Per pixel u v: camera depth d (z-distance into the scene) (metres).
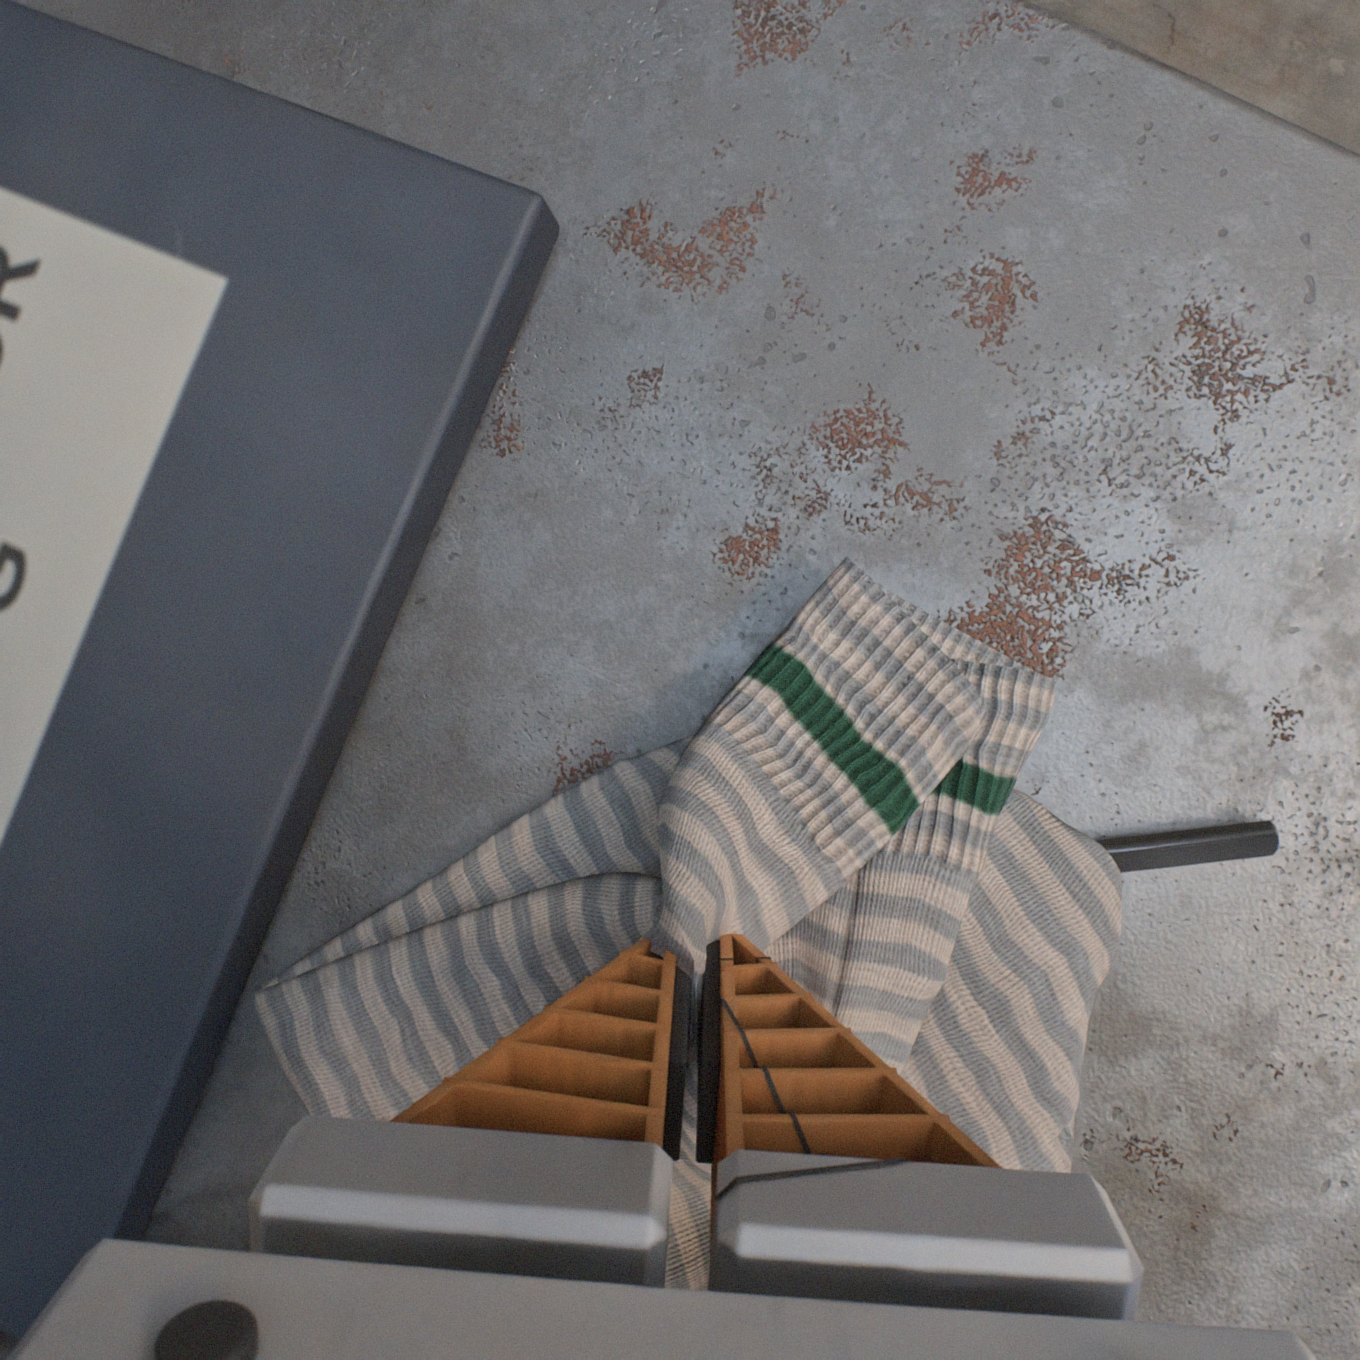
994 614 0.179
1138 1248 0.174
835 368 0.183
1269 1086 0.171
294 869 0.195
